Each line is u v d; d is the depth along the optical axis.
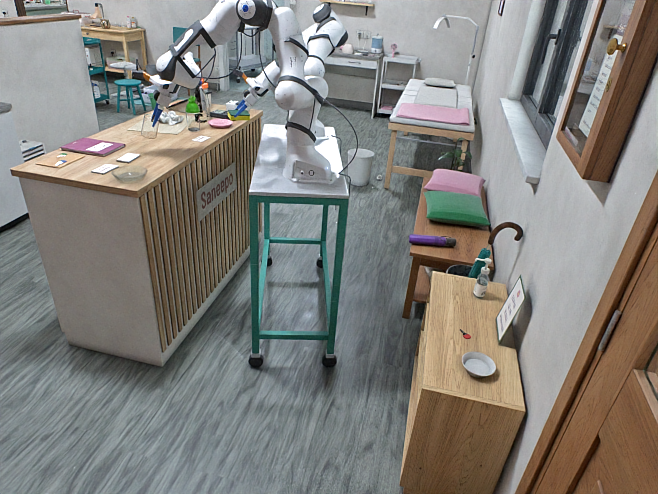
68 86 3.940
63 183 1.786
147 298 1.990
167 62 1.761
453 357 1.580
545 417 1.255
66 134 4.011
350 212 3.750
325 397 2.093
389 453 1.869
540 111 2.269
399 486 1.750
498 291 1.943
